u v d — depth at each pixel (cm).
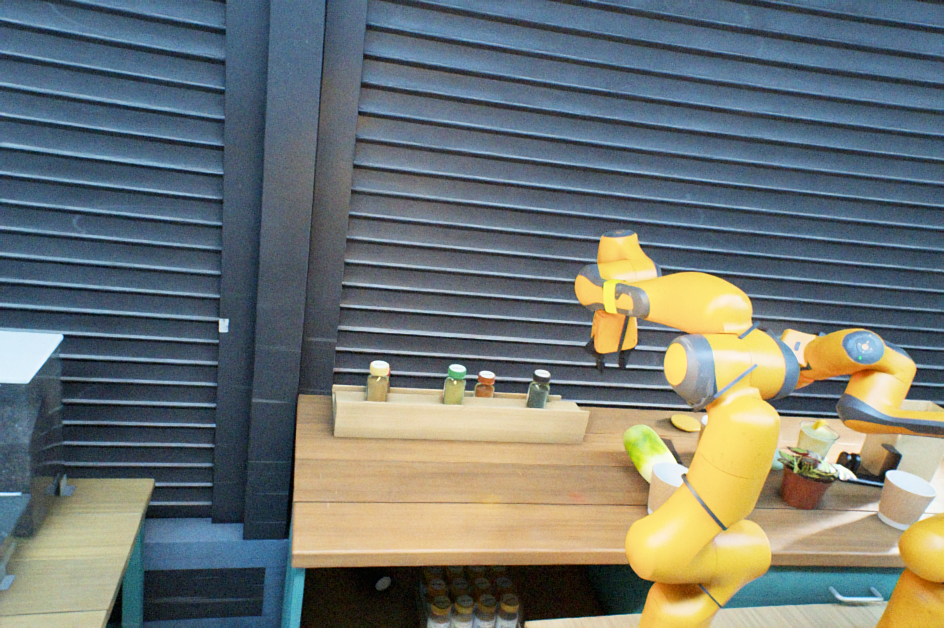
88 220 177.9
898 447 195.1
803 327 231.4
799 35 192.9
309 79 164.3
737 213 211.0
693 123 197.7
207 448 207.4
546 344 215.2
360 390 194.3
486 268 202.5
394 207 190.7
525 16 178.7
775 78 197.5
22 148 168.2
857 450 213.9
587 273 149.3
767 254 217.6
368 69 176.5
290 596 154.0
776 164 206.2
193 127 174.1
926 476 201.2
